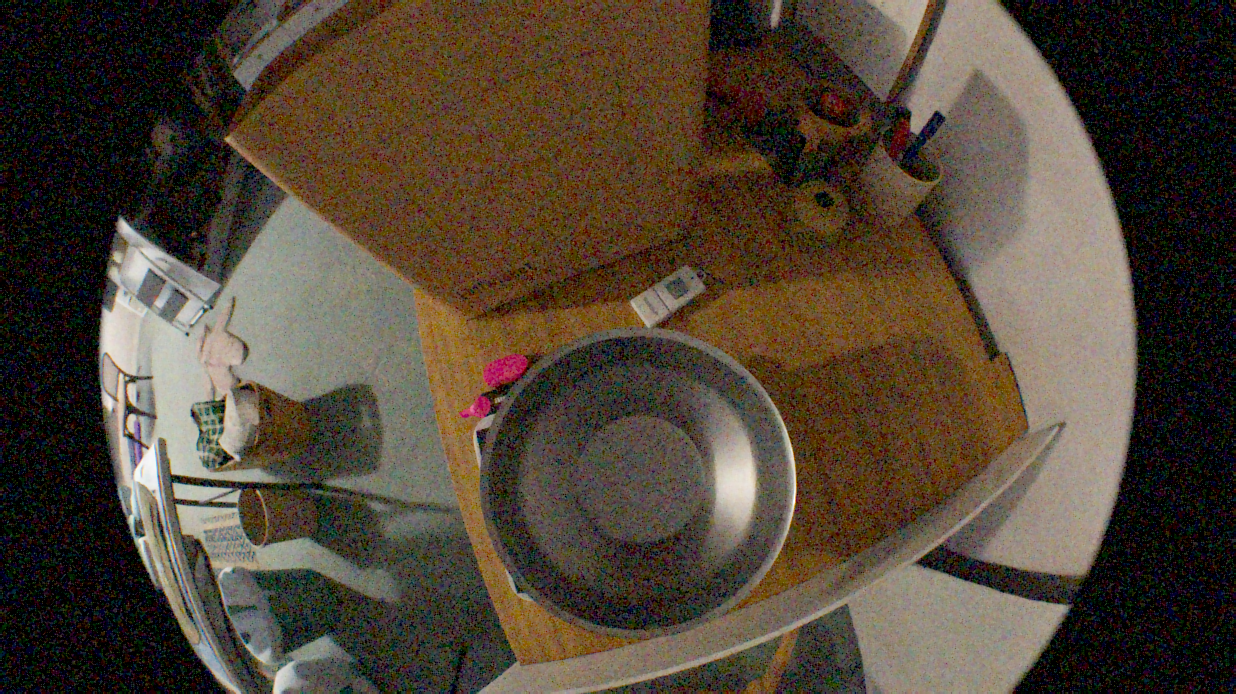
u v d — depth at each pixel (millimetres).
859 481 311
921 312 340
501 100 173
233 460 903
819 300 356
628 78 186
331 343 1279
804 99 388
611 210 302
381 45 115
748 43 450
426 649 970
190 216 1282
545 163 231
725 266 375
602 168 252
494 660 949
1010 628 217
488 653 957
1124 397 105
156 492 413
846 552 296
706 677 880
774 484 239
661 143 245
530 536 262
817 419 330
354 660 964
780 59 447
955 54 213
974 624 309
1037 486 275
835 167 389
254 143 117
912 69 289
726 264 375
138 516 753
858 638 800
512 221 273
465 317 375
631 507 299
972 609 322
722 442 284
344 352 1261
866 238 366
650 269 382
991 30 133
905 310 343
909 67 280
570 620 217
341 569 1061
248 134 110
